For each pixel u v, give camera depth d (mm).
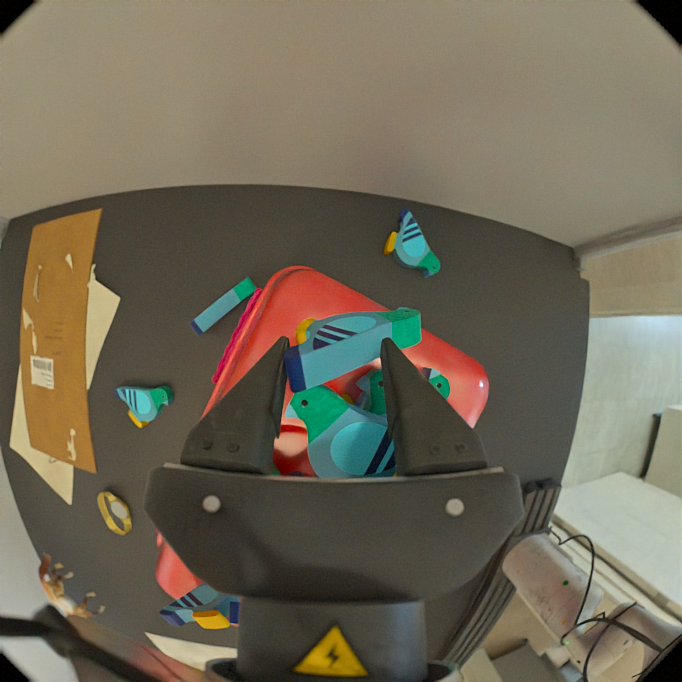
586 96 111
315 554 76
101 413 377
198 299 383
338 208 390
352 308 216
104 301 369
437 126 221
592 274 863
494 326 410
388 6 95
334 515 86
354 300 220
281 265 388
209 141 266
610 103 101
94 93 137
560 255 415
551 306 416
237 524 81
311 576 70
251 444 108
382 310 226
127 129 212
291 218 387
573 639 144
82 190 328
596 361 1210
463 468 105
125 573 386
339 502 89
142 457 384
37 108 111
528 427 421
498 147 228
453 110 193
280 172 347
